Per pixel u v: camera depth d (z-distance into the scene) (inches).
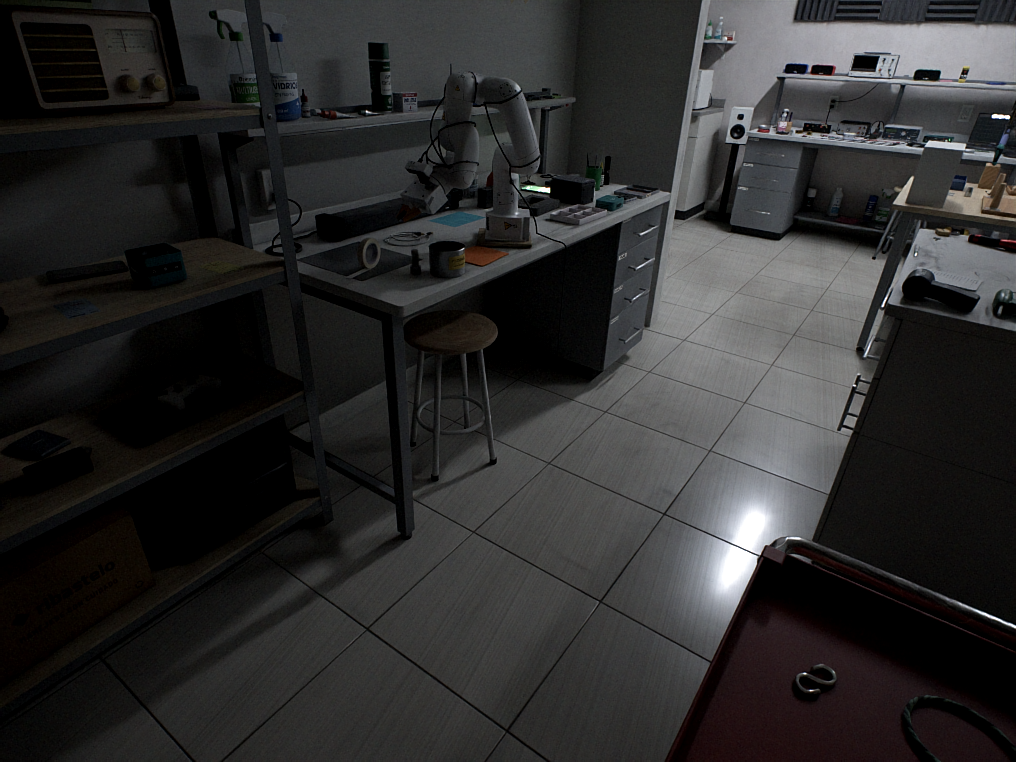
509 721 54.85
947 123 179.20
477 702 56.34
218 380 64.28
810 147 179.25
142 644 60.61
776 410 103.50
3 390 57.51
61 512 49.39
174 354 70.28
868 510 63.90
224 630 62.29
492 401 103.35
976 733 21.74
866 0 177.87
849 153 196.22
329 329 88.45
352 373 95.12
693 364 117.56
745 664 23.90
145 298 51.31
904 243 138.50
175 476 66.77
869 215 194.31
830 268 172.00
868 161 194.07
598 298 102.61
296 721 54.32
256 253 62.60
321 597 66.31
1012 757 21.03
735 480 86.39
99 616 57.01
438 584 68.37
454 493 82.13
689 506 81.23
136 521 69.03
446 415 99.03
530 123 66.50
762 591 27.14
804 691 22.78
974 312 54.14
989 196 114.90
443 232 79.83
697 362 118.35
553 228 83.14
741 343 126.56
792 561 27.43
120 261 58.26
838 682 23.34
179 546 62.56
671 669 59.91
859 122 183.05
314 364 88.16
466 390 90.23
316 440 70.17
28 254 55.83
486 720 54.90
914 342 55.45
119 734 52.83
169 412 60.46
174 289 53.28
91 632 56.21
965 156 157.89
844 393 109.34
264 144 71.41
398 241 75.73
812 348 125.52
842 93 191.23
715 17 203.59
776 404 105.25
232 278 56.07
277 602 65.55
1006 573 58.39
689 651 61.85
